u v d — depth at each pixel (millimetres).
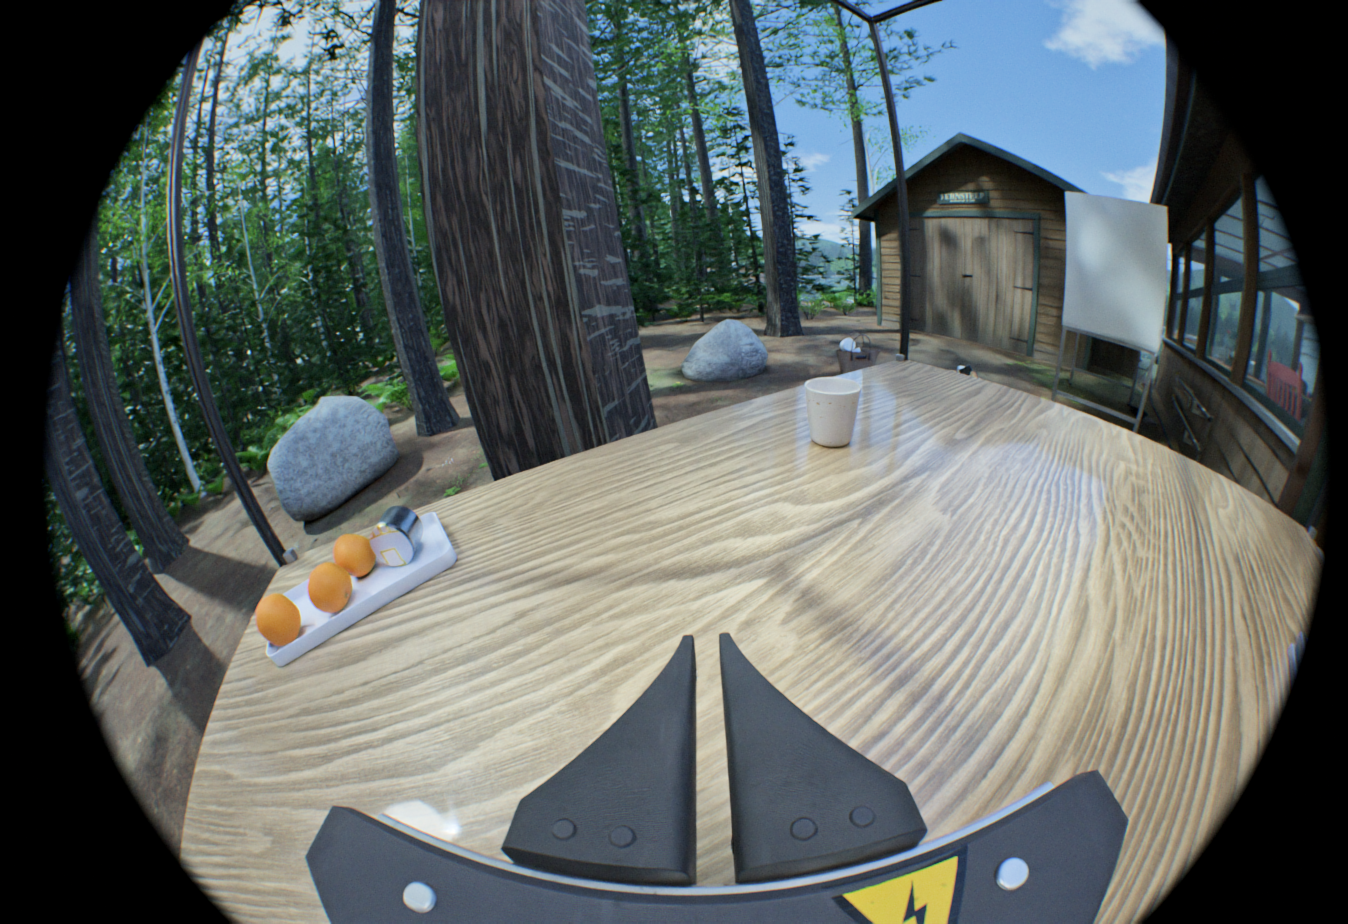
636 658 251
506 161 563
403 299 2819
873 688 200
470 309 699
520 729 198
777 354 4455
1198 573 133
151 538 1155
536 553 373
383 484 2427
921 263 4985
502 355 756
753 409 679
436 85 430
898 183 700
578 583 329
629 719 76
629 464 537
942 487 384
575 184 671
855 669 216
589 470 535
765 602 286
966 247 4144
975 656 195
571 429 853
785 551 336
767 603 284
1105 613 172
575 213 685
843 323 6708
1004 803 101
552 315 733
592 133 716
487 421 818
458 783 155
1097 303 1477
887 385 738
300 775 118
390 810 124
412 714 197
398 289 2748
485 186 581
